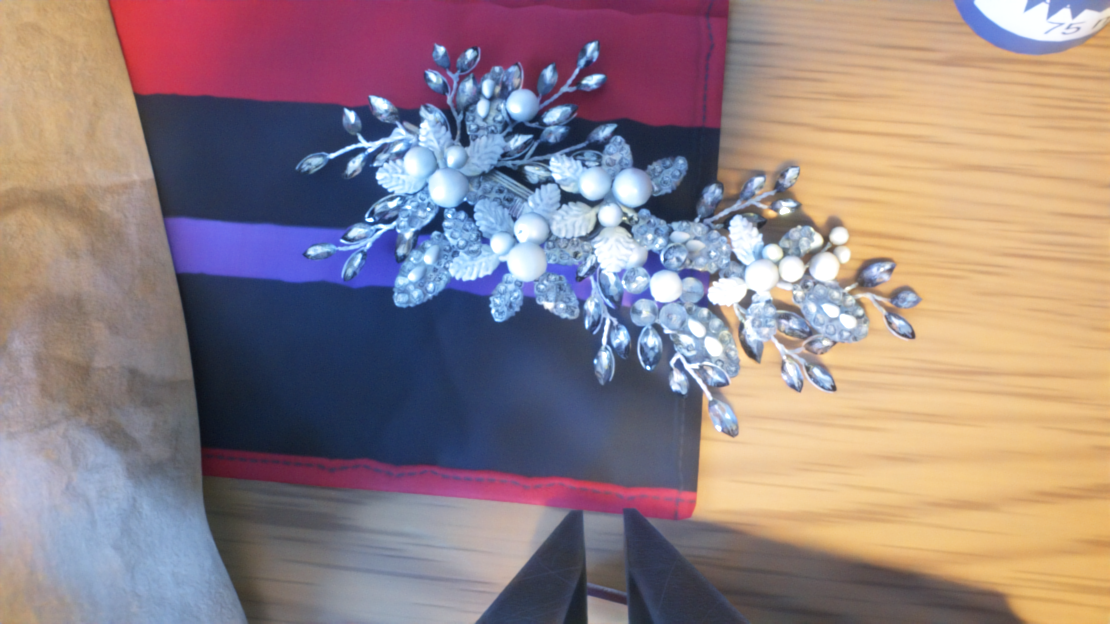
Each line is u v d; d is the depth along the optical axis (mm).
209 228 261
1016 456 236
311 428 248
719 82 260
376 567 242
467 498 242
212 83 270
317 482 246
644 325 241
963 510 235
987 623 229
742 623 93
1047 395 239
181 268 259
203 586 231
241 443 249
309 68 269
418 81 266
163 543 230
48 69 265
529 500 241
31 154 260
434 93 265
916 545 234
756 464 240
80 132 265
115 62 270
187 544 230
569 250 242
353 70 268
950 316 244
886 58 259
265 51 271
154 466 234
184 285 258
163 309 253
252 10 273
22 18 265
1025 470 236
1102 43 255
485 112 252
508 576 239
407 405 248
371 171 261
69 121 264
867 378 242
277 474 247
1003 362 241
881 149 254
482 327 250
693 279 245
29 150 260
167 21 275
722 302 240
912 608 231
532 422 245
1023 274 245
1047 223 247
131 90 270
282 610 241
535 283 241
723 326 242
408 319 252
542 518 241
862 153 254
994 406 239
